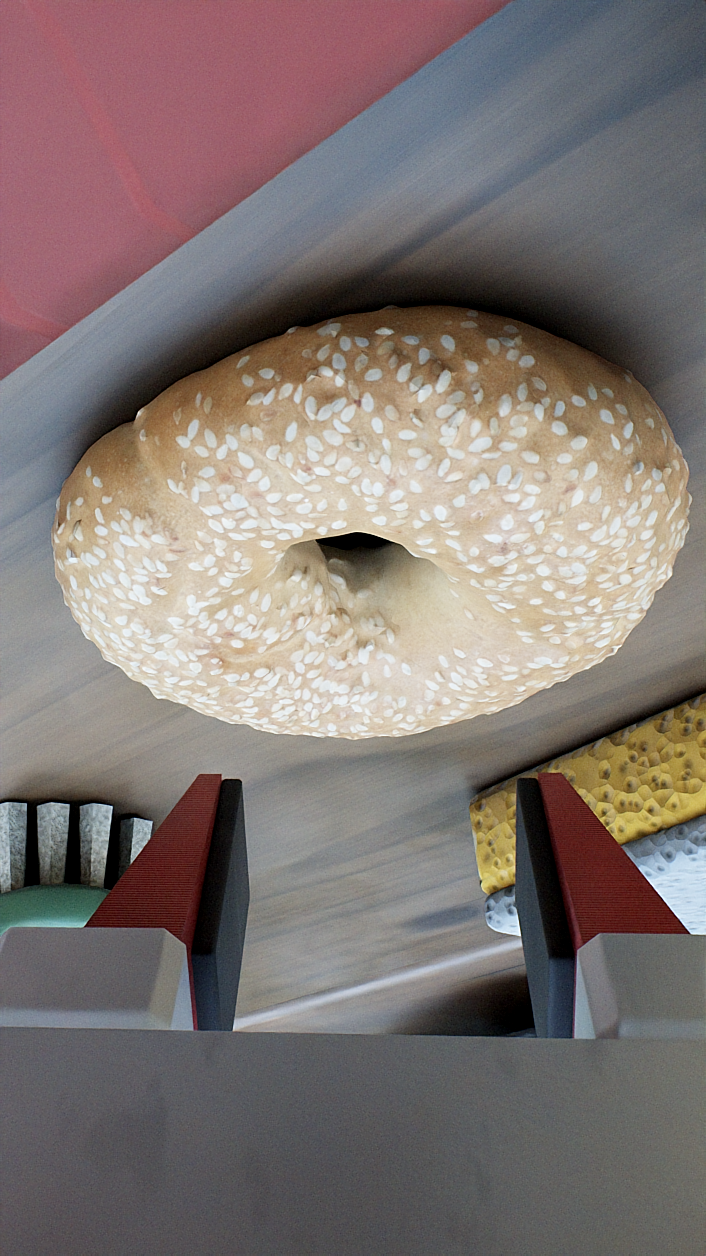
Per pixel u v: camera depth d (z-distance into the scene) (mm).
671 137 155
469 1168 75
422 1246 71
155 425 181
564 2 139
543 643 202
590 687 276
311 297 175
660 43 144
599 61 146
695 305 179
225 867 125
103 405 192
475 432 165
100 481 185
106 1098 82
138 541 184
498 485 168
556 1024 113
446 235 167
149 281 172
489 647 204
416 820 336
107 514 185
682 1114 77
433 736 293
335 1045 84
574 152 156
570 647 201
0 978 101
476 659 207
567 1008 112
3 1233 73
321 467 170
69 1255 72
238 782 138
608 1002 94
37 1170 77
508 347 168
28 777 304
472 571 185
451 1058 83
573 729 293
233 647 201
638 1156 75
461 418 165
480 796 317
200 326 179
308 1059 83
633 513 176
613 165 158
